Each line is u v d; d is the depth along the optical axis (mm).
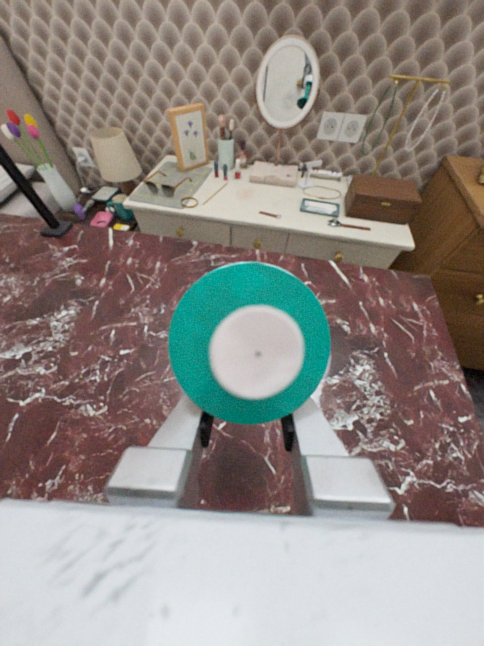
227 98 858
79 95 947
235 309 64
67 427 338
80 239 572
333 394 373
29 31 810
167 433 62
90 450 323
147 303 466
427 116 783
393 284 508
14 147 1135
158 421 346
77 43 813
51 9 753
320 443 59
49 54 854
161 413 352
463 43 640
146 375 384
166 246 562
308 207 832
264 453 325
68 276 503
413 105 768
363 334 436
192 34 739
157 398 364
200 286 64
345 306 472
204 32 730
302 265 535
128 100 928
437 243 811
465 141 814
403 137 844
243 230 841
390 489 305
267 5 660
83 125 1043
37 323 436
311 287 498
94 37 791
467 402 369
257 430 342
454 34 631
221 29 718
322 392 374
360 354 413
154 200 845
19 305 458
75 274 506
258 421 64
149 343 417
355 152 915
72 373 383
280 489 303
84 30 781
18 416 345
